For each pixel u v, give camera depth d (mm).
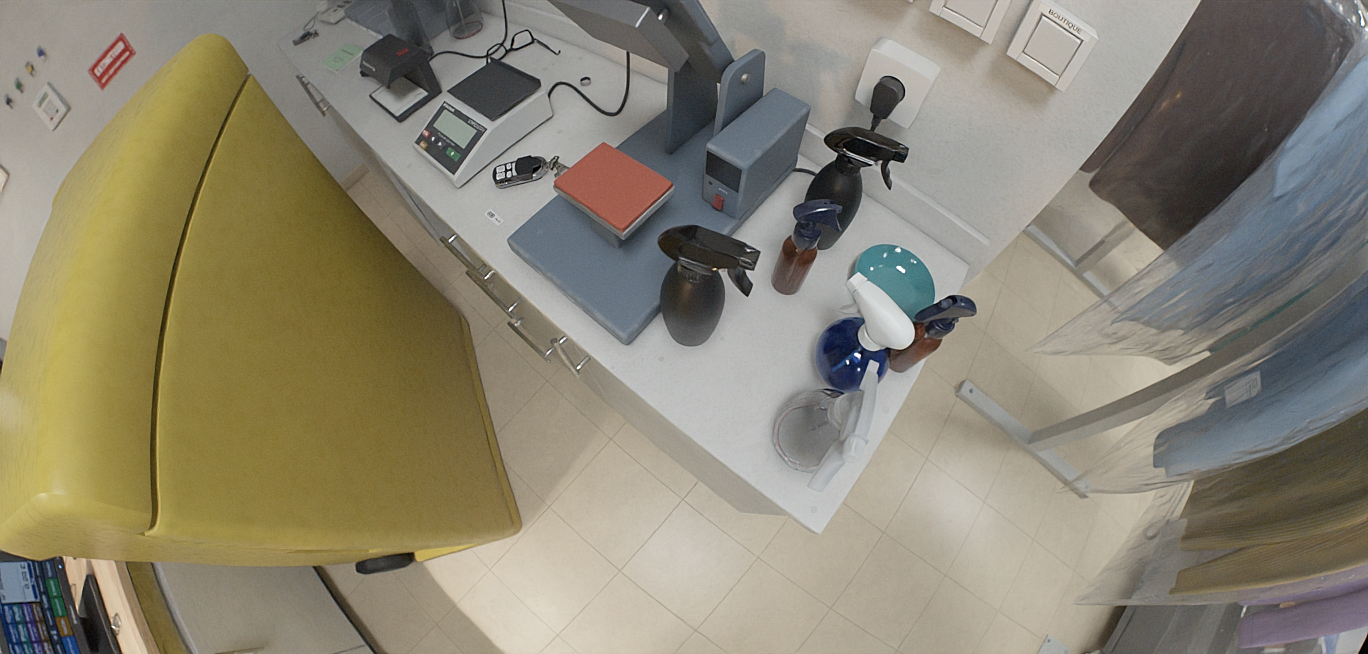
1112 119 321
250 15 996
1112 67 284
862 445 314
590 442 1381
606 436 1390
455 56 909
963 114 478
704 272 413
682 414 533
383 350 859
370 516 577
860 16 478
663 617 1129
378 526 585
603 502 1294
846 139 470
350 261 827
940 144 537
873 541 1211
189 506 248
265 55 1160
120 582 294
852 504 1271
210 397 340
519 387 1464
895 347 414
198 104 382
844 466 498
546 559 1208
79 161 314
